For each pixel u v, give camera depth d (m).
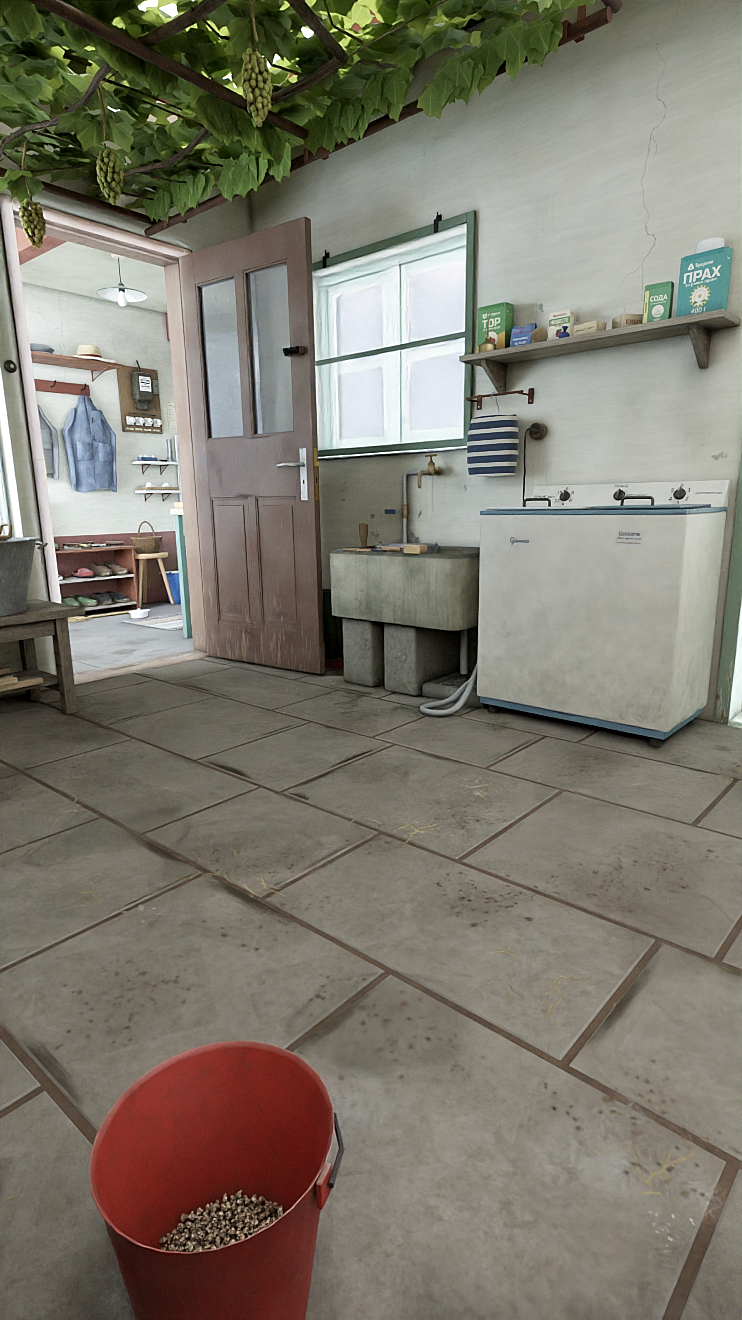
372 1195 0.882
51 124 2.477
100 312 5.454
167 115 2.581
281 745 2.494
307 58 2.199
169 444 5.913
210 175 2.887
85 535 5.604
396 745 2.474
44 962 1.336
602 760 2.303
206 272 3.383
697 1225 0.844
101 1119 0.997
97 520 5.661
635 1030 1.143
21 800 2.070
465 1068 1.072
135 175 2.986
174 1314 0.641
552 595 2.523
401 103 2.250
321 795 2.064
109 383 5.581
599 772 2.203
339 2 1.969
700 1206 0.865
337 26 2.180
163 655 4.000
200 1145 0.831
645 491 2.626
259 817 1.927
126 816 1.949
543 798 2.021
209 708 2.956
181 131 2.640
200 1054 0.823
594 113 2.577
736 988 1.238
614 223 2.597
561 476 2.901
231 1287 0.633
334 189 3.390
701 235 2.423
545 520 2.488
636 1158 0.926
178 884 1.603
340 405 3.595
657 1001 1.208
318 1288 0.781
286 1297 0.683
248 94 1.790
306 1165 0.798
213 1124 0.835
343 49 2.125
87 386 5.437
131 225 3.303
